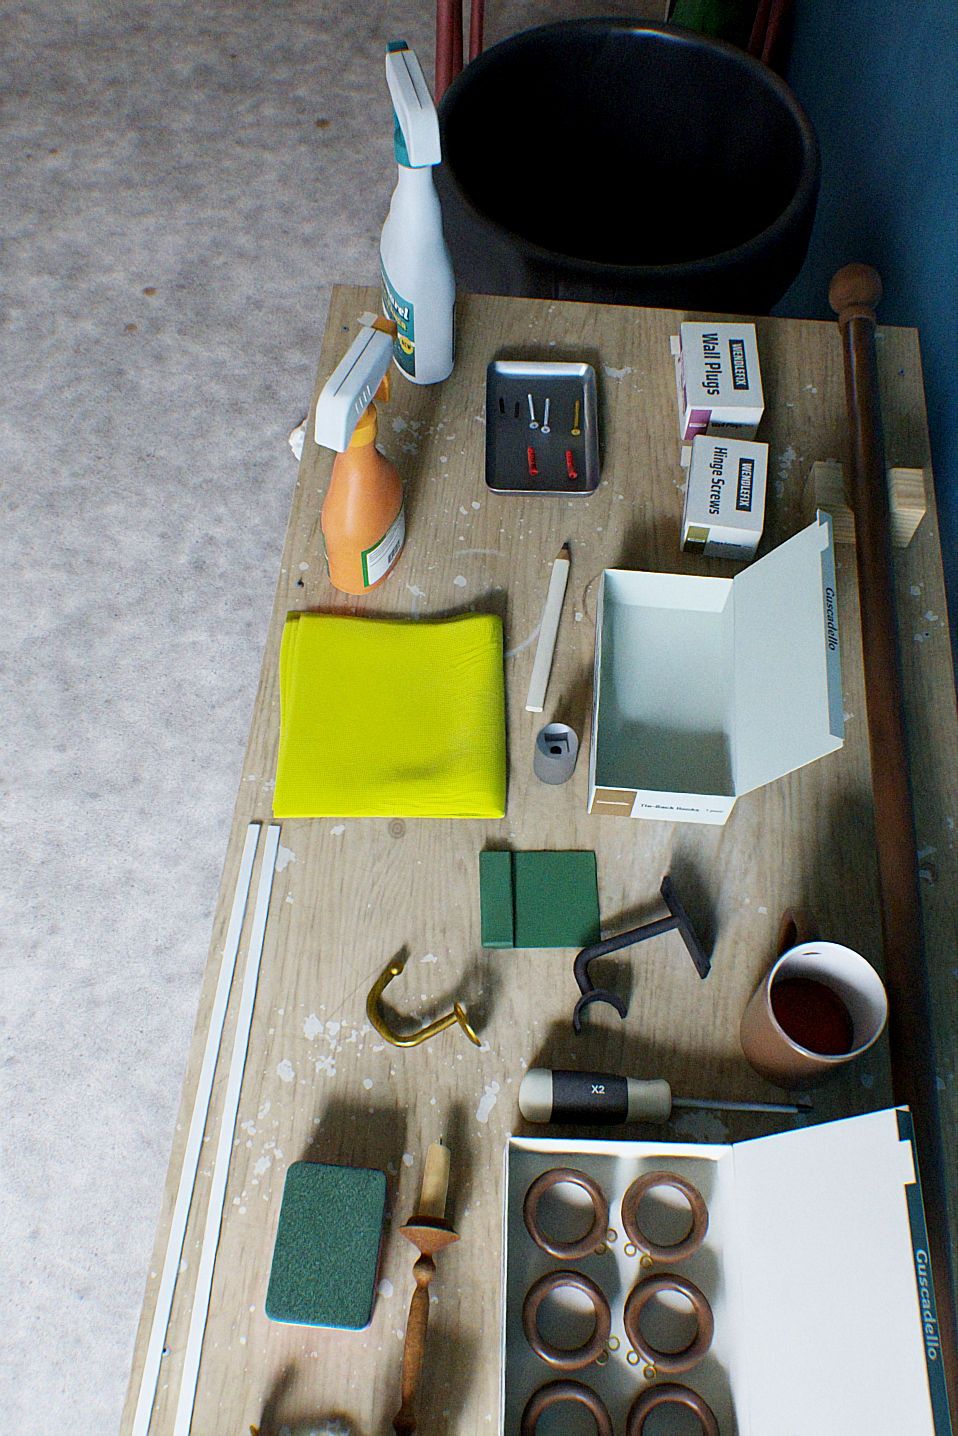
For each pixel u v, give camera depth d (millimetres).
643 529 1135
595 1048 919
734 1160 836
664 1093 880
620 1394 815
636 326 1249
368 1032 920
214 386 2221
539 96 1611
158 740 1898
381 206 2440
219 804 1853
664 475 1164
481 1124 892
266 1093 898
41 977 1727
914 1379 680
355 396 911
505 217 1723
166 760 1883
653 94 1621
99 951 1746
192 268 2351
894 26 1563
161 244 2378
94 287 2322
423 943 952
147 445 2156
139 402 2200
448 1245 855
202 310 2303
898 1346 694
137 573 2035
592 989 925
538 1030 924
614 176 1722
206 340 2270
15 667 1949
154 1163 1619
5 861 1803
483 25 2703
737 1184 828
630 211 1763
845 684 1066
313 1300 807
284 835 989
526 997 935
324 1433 801
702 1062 916
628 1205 849
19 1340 1521
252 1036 916
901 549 1132
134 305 2304
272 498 2112
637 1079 909
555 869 981
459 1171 877
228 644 1979
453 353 1190
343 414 909
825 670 898
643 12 2738
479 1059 913
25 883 1788
